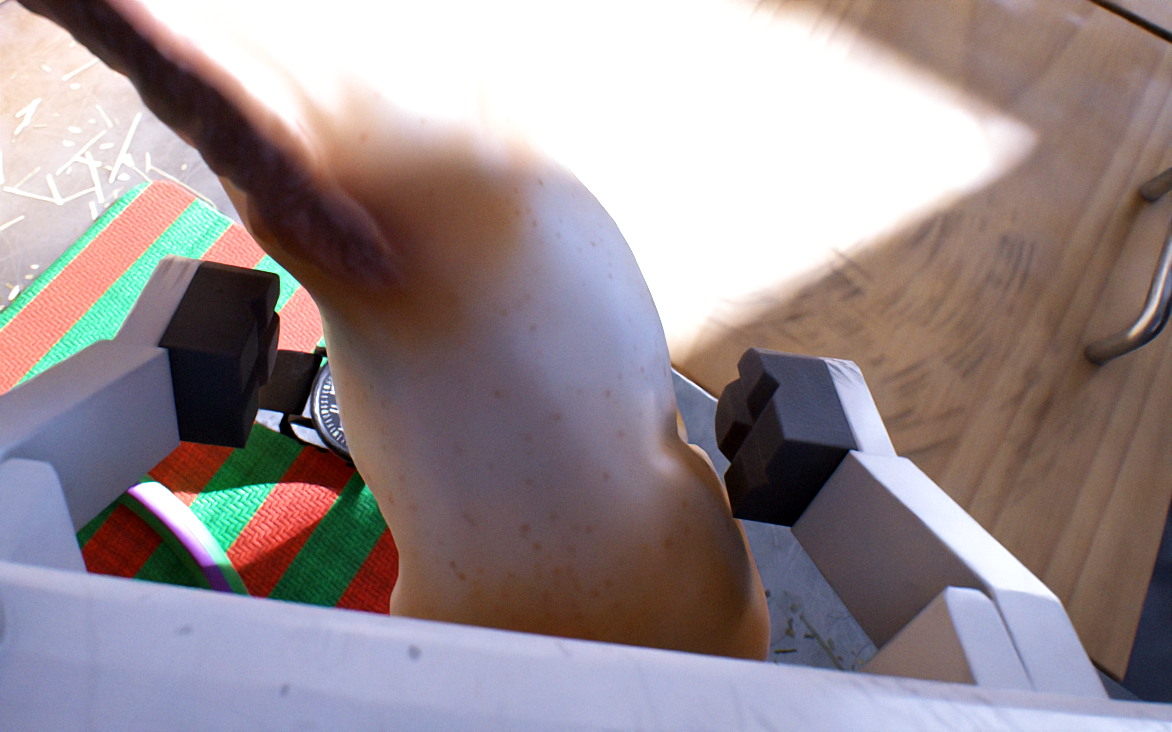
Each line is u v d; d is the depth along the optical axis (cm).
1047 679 7.2
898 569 8.8
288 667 5.6
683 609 9.4
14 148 32.2
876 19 47.2
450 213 9.1
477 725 5.4
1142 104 45.7
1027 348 36.9
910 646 8.0
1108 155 43.4
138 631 5.6
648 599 9.2
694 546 9.5
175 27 7.0
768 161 41.2
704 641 9.7
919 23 47.4
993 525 32.6
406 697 5.5
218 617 5.8
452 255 9.1
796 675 6.2
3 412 7.6
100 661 5.3
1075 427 35.1
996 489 33.4
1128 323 38.1
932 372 35.9
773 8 46.9
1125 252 40.2
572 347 9.6
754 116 42.6
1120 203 41.8
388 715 5.4
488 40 10.7
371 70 8.5
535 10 45.1
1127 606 31.3
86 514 8.8
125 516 25.5
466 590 9.5
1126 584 31.8
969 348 36.7
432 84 8.9
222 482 26.3
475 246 9.3
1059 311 38.1
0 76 34.0
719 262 37.9
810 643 25.5
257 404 10.2
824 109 43.3
